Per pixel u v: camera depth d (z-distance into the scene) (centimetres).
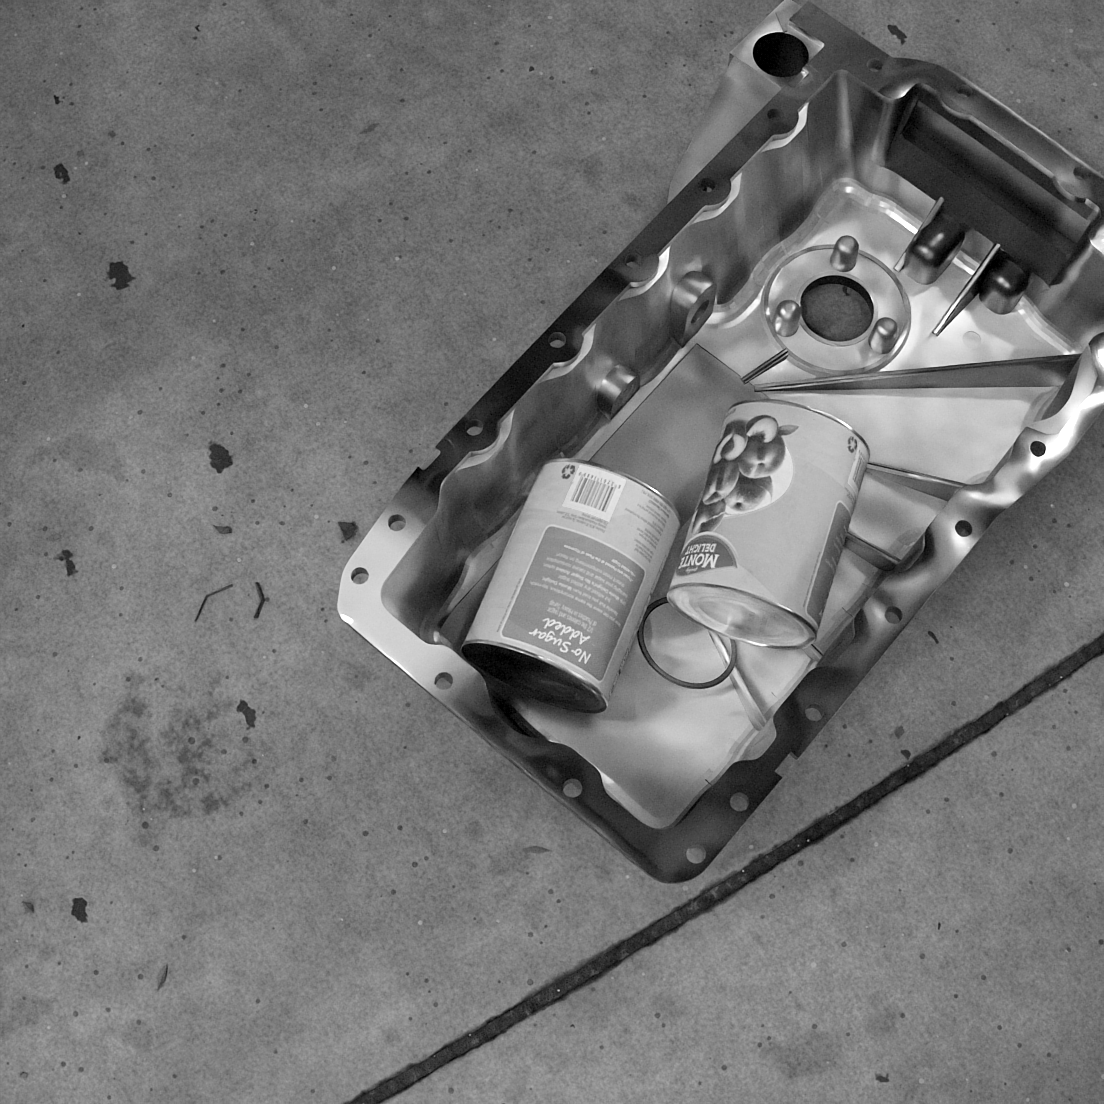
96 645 90.5
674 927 86.3
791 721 79.1
